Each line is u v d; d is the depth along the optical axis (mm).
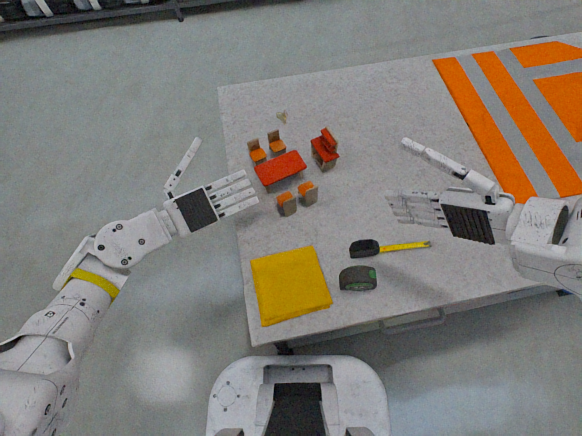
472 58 982
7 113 1938
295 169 758
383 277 702
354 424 929
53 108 1951
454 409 1269
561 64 966
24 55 2151
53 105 1962
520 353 1353
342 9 2327
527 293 1270
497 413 1262
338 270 710
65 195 1695
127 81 2042
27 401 323
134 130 1875
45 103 1969
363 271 639
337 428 774
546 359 1342
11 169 1767
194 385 1314
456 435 1233
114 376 1330
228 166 828
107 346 1380
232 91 938
